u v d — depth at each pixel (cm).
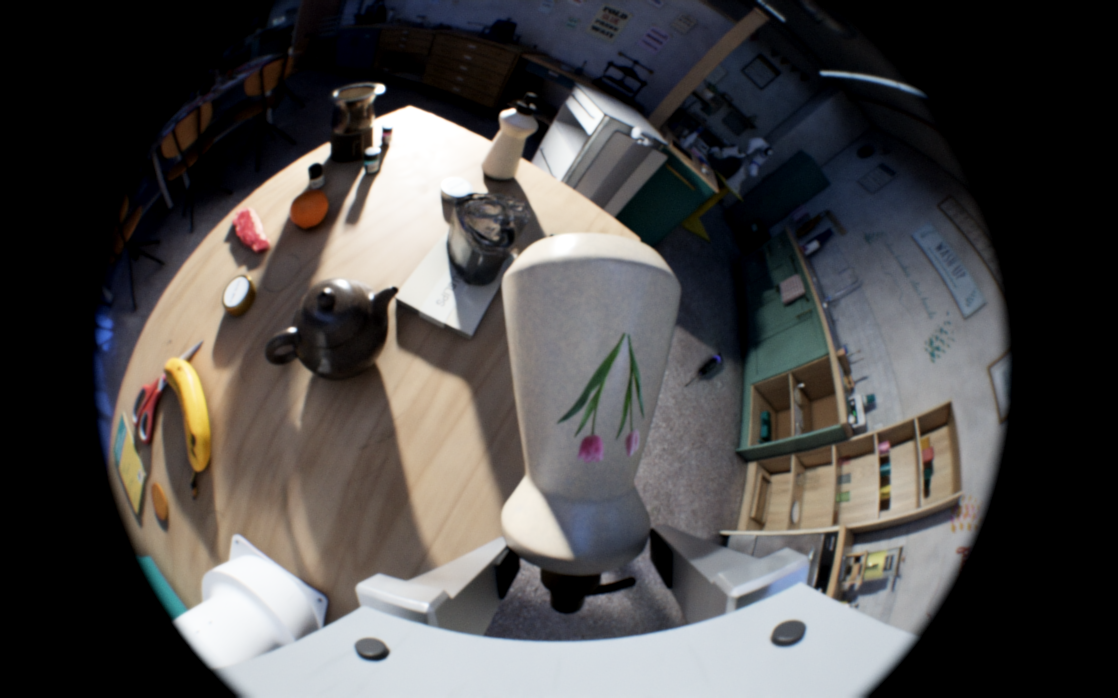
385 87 166.3
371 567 19.7
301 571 15.6
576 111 105.2
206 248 17.3
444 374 30.6
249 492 15.7
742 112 286.9
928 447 52.6
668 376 172.5
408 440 26.5
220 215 71.2
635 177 119.1
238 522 13.4
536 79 189.5
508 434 31.4
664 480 144.3
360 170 33.7
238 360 19.0
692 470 156.1
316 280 26.5
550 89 200.3
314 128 117.6
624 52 144.4
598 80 157.3
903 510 56.7
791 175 253.1
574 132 123.9
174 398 11.6
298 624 9.9
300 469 19.9
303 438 21.2
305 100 118.8
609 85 163.2
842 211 195.4
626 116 100.2
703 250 271.4
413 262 33.2
